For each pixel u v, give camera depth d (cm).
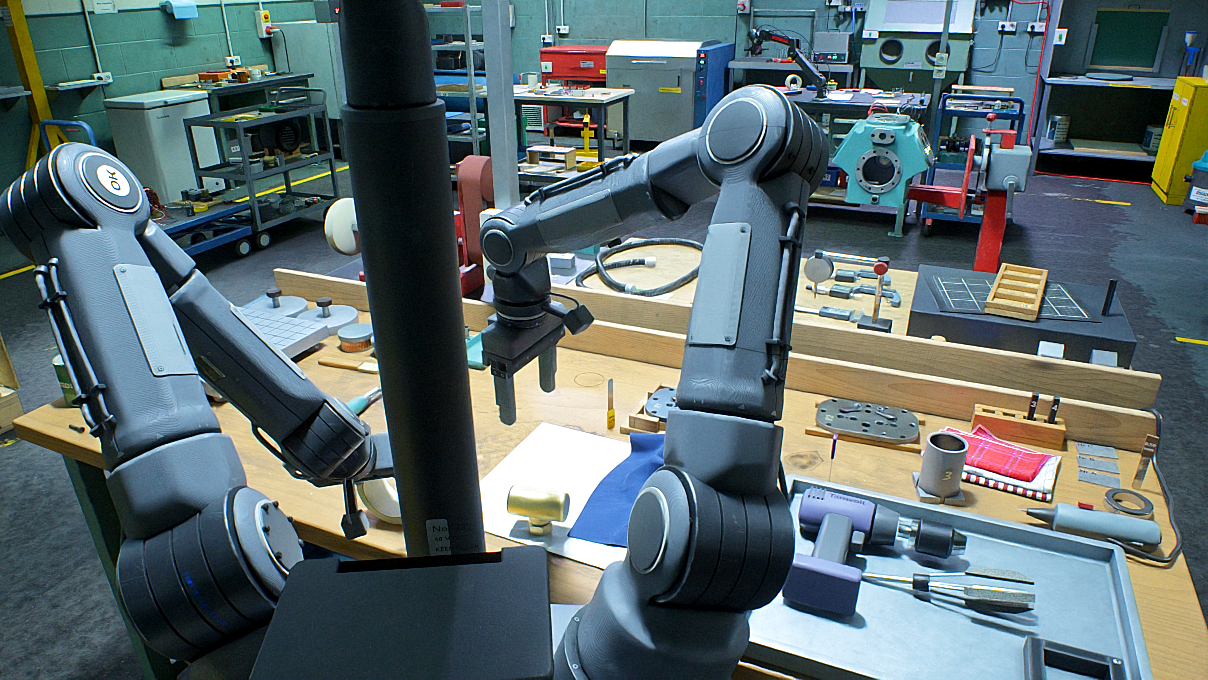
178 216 463.5
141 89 636.4
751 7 787.6
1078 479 119.0
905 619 93.5
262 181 698.1
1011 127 531.6
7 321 408.8
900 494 117.1
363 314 184.9
